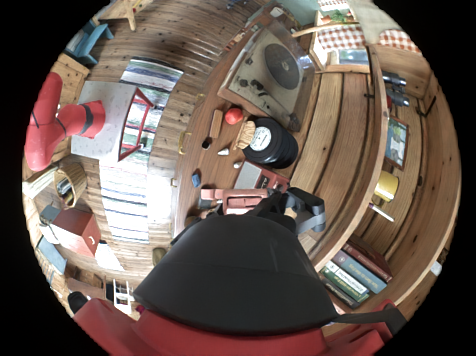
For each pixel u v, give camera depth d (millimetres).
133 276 1014
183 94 751
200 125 347
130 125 593
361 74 167
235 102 343
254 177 425
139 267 1068
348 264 137
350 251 150
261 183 394
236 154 472
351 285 99
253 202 144
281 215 76
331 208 338
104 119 195
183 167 374
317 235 357
